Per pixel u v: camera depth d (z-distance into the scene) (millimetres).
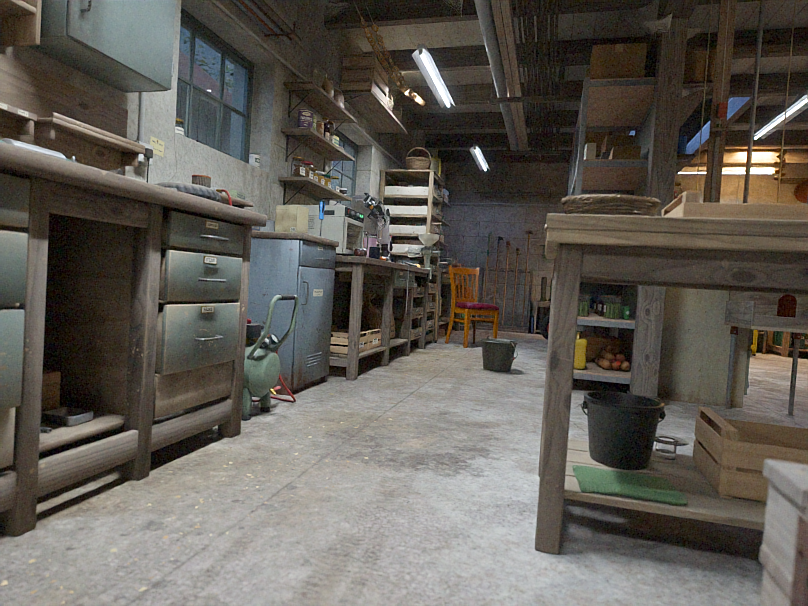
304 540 1305
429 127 6484
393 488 1672
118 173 1402
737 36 4068
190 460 1802
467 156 8101
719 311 3373
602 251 1282
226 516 1406
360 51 4798
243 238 2017
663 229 1210
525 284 8340
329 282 3229
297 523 1393
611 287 4440
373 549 1283
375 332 4104
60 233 1722
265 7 2927
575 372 3537
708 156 3356
